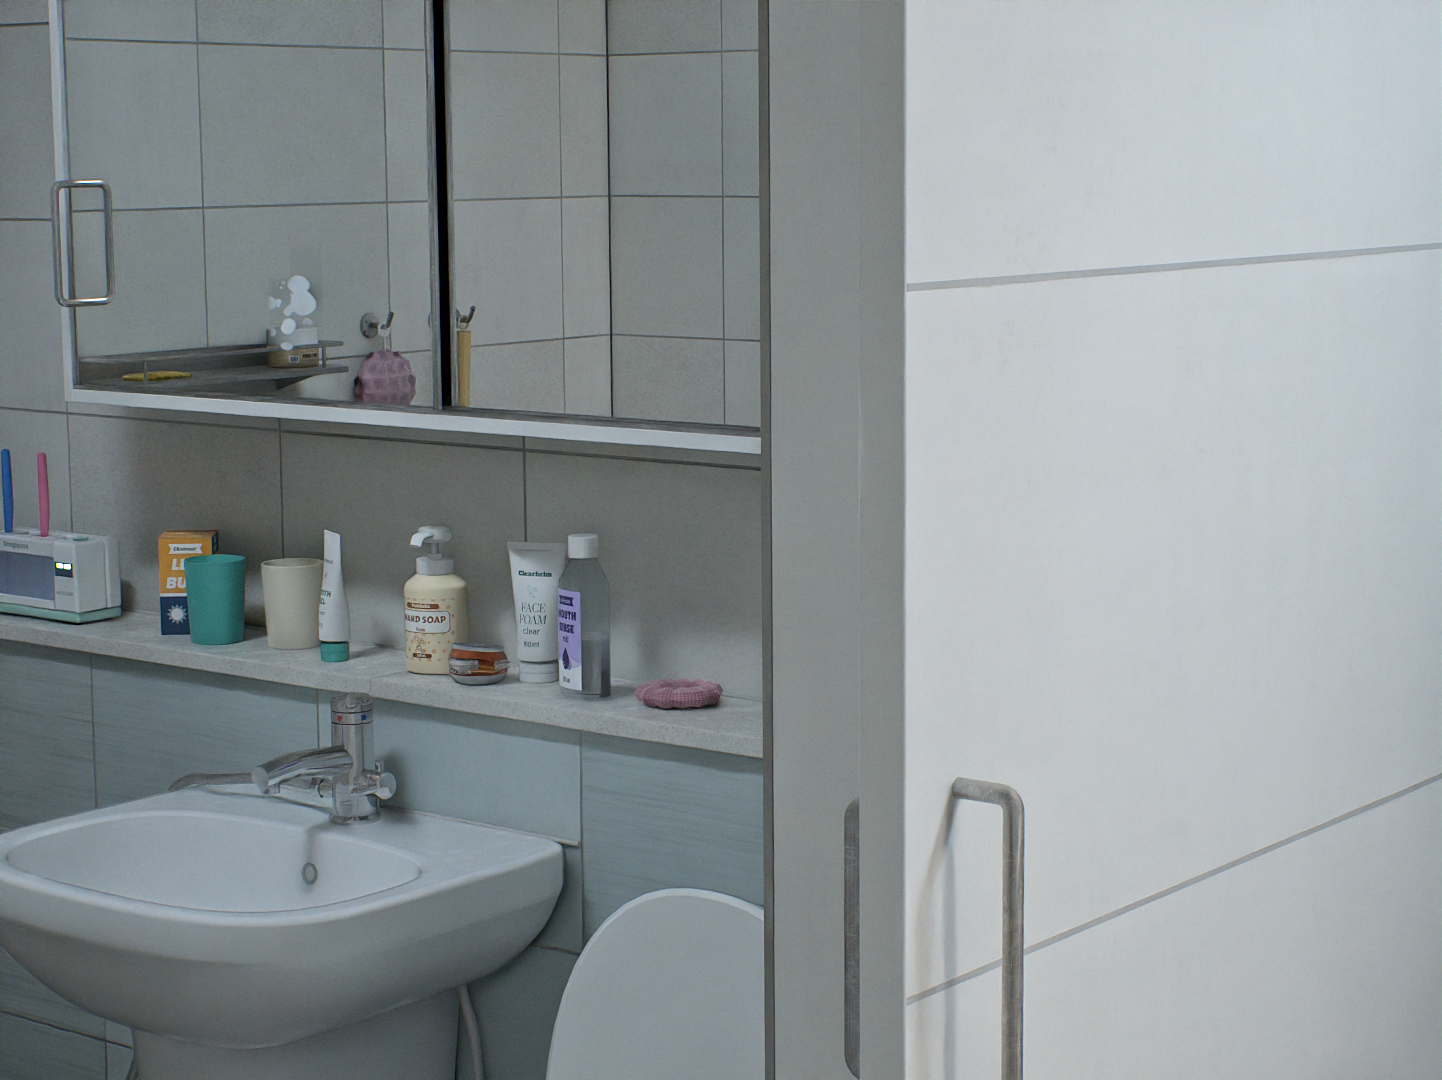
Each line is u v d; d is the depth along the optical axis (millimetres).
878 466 1760
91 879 3160
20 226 3719
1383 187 2241
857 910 1870
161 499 3608
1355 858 2299
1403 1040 2402
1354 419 2234
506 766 3094
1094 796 1961
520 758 3079
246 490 3508
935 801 1804
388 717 3199
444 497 3299
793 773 1918
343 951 2778
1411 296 2298
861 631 1782
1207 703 2080
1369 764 2306
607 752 3000
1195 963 2097
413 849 3024
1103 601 1950
